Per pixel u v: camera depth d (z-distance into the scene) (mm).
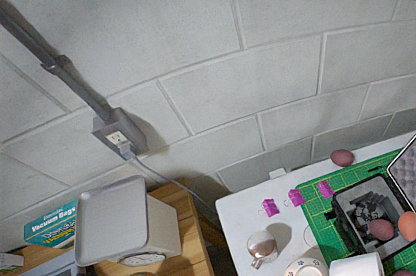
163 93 444
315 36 467
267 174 974
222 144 683
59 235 552
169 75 416
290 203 689
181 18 330
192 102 498
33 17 236
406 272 575
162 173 673
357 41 517
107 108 409
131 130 445
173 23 331
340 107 749
